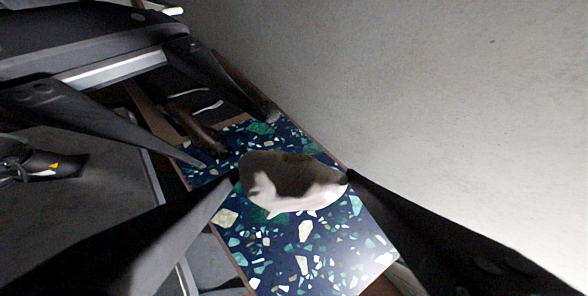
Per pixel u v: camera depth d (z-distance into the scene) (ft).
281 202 0.285
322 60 0.940
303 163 0.312
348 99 0.977
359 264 1.066
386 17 0.585
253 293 0.956
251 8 1.136
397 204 0.207
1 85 0.219
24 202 1.121
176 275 0.983
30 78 0.233
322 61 0.945
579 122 0.416
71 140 1.385
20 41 0.217
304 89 1.264
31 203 1.121
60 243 1.021
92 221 1.094
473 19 0.442
